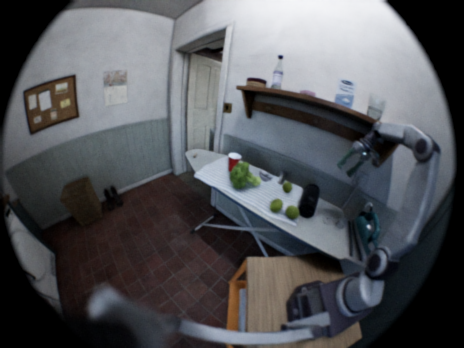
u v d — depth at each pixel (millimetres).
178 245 1097
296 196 647
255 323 222
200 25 803
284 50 552
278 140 833
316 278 351
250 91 710
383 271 83
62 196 644
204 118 2049
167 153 2007
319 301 169
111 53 694
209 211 1571
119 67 868
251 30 596
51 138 513
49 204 562
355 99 416
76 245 628
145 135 1571
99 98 865
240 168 610
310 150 706
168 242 1101
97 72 694
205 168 803
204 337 79
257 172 835
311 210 472
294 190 696
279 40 534
